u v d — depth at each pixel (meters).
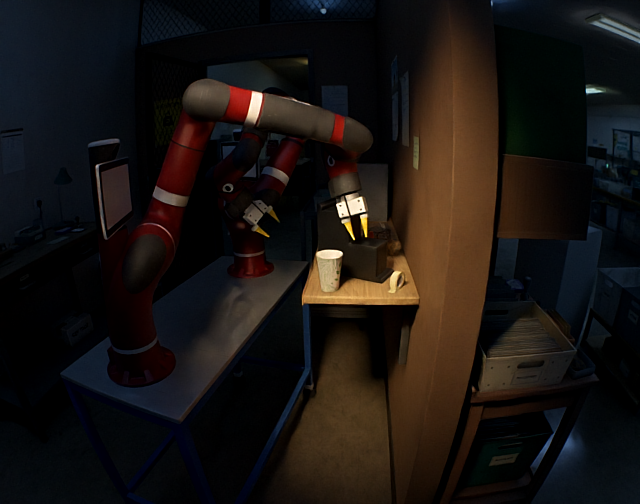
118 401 0.814
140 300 0.837
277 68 8.794
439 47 0.722
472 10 0.598
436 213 0.875
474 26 0.610
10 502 0.948
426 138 0.970
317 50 2.925
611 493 1.000
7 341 1.704
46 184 2.113
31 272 1.481
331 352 2.441
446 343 0.826
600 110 9.289
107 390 0.835
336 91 3.025
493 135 0.677
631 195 3.922
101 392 0.826
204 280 1.574
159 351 0.946
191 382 0.905
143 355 0.889
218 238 4.079
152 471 1.403
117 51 2.723
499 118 0.707
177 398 0.838
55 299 2.243
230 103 0.804
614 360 1.854
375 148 3.148
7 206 1.735
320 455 1.579
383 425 1.760
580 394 0.890
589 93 7.774
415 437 0.993
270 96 0.842
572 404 0.917
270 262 1.748
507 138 0.719
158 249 0.850
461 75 0.648
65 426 1.570
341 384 2.110
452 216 0.737
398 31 1.379
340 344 2.533
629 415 1.430
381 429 1.732
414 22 0.988
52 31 1.819
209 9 3.836
